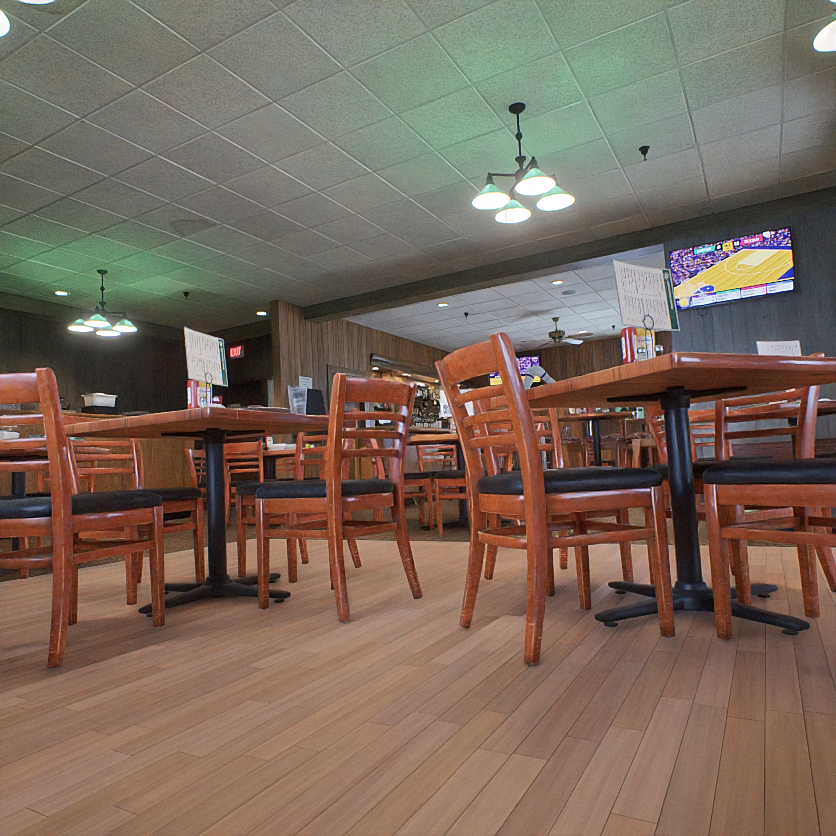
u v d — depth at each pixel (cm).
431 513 494.1
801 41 385.2
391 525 231.6
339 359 1004.5
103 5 326.9
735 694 127.9
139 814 93.7
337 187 549.5
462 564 315.8
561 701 129.0
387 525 229.5
